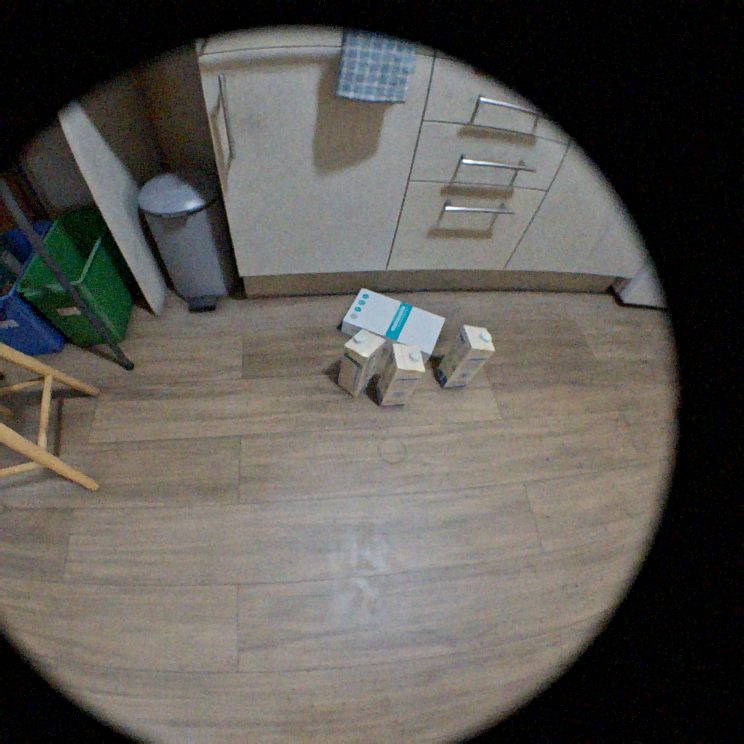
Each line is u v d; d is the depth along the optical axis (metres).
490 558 0.763
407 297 1.166
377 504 0.832
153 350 1.068
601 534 0.773
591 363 1.031
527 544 0.774
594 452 0.883
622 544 0.755
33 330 0.951
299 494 0.846
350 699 0.633
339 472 0.872
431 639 0.686
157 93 0.946
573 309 1.147
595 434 0.909
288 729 0.605
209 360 1.046
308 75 0.554
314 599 0.733
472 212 0.838
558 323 1.113
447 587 0.737
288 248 0.927
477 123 0.631
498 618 0.699
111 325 1.008
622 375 1.008
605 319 1.127
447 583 0.741
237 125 0.633
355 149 0.692
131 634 0.693
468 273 1.118
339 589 0.742
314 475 0.869
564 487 0.839
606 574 0.723
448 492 0.843
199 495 0.847
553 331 1.095
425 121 0.637
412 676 0.651
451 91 0.573
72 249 1.055
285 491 0.850
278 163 0.713
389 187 0.776
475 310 1.137
